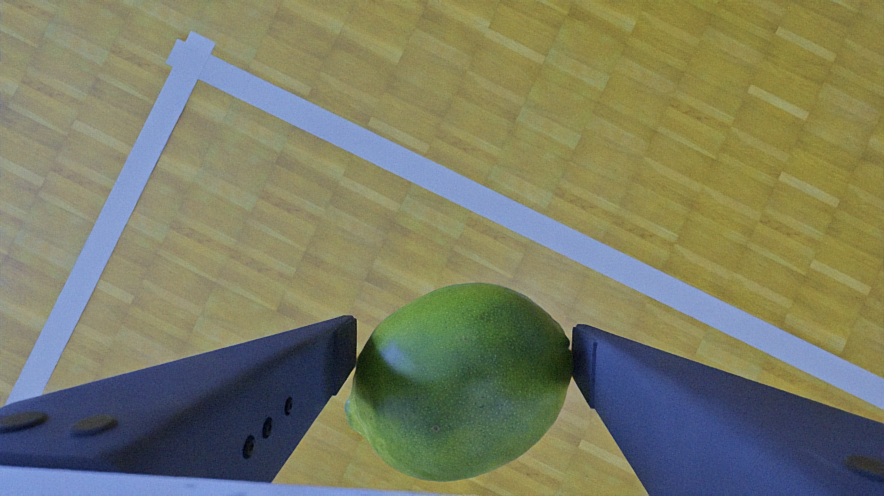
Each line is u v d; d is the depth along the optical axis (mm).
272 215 363
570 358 120
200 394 62
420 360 107
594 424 363
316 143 364
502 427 104
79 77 363
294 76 365
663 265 365
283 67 365
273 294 362
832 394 364
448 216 364
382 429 110
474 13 367
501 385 104
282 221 363
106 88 364
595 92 366
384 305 363
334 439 361
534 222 364
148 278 362
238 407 66
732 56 368
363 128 364
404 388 105
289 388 85
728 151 367
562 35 367
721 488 56
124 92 364
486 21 367
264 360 81
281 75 365
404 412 106
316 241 363
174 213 363
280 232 363
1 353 360
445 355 106
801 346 365
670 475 69
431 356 106
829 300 365
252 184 363
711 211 366
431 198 364
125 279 361
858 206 367
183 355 361
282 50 365
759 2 368
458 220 364
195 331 361
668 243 365
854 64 368
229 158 363
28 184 362
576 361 124
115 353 361
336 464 361
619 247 365
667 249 365
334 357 113
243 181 363
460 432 103
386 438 109
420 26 366
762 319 365
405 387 105
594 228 365
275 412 79
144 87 364
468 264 364
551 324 120
